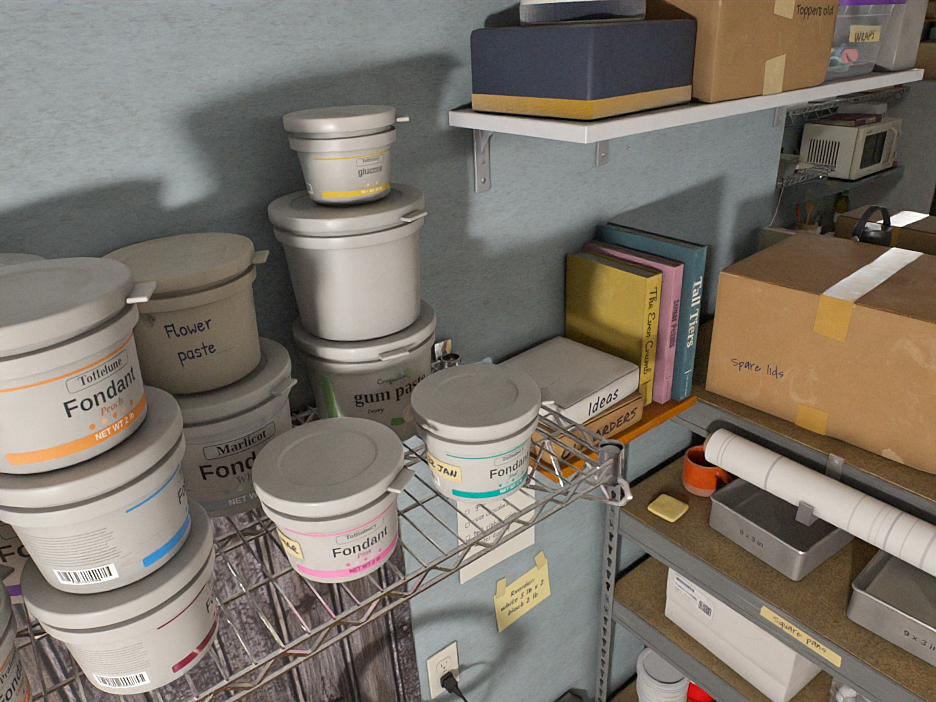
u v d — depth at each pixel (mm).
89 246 700
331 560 605
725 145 1341
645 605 1546
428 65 875
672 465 1580
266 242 819
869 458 1005
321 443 644
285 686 1081
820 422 1062
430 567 646
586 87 736
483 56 838
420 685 1313
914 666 1066
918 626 1059
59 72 634
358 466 608
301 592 1037
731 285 1099
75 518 434
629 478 1541
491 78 840
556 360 1095
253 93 751
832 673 1135
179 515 509
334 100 812
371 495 578
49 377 401
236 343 664
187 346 633
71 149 661
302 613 1052
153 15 666
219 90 728
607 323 1120
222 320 642
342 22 786
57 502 423
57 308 394
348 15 788
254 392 664
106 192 694
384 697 1251
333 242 688
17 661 501
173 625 512
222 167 758
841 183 3768
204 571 526
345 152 685
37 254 673
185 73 702
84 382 417
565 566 1497
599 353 1110
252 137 767
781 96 945
